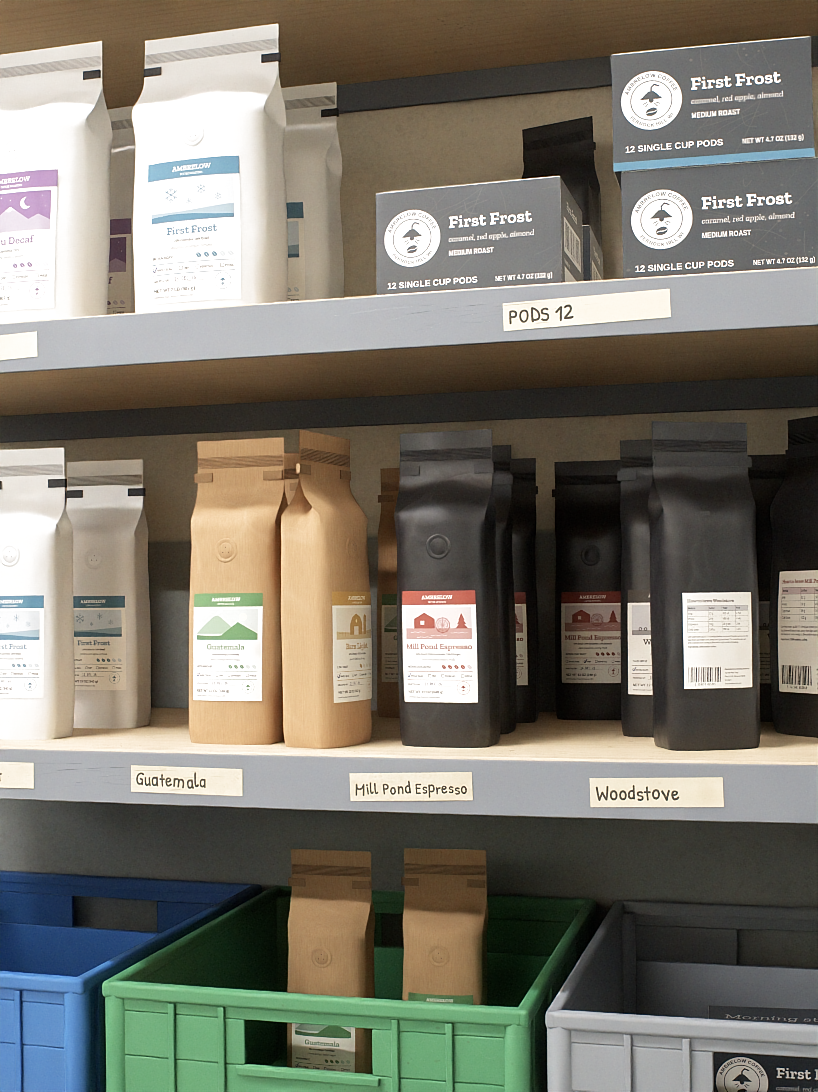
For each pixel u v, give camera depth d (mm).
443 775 1092
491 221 1146
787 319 1037
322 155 1396
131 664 1374
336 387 1527
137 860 1662
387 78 1601
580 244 1222
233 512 1225
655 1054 1060
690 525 1115
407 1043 1111
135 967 1223
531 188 1138
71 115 1279
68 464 1417
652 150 1114
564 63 1551
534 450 1555
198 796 1145
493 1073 1092
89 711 1374
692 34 1479
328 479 1218
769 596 1378
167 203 1254
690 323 1056
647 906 1472
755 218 1094
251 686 1199
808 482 1248
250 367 1392
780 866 1469
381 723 1406
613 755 1088
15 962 1663
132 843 1664
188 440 1665
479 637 1160
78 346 1190
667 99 1112
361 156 1621
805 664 1209
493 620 1183
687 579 1114
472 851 1382
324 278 1392
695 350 1319
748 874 1477
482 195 1149
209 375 1438
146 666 1402
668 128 1111
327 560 1170
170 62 1304
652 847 1505
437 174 1596
